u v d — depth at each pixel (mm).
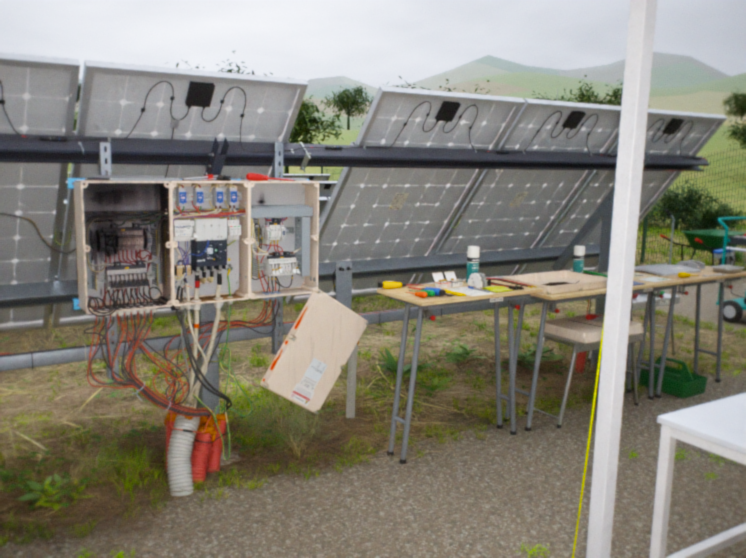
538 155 4544
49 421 3987
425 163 4122
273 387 3464
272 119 3525
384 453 3759
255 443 3769
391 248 4790
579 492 3372
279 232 3446
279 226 3458
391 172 4202
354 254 4664
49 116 3011
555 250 5606
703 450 3903
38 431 3848
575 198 5230
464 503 3237
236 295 3421
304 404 3580
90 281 3077
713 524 3107
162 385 4773
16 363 3059
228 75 3200
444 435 4025
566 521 3099
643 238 12499
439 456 3738
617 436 1685
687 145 5402
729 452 2119
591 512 1729
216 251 3224
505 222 5144
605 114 4662
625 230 1591
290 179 3483
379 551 2828
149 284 3083
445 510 3168
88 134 3154
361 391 4742
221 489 3317
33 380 4781
